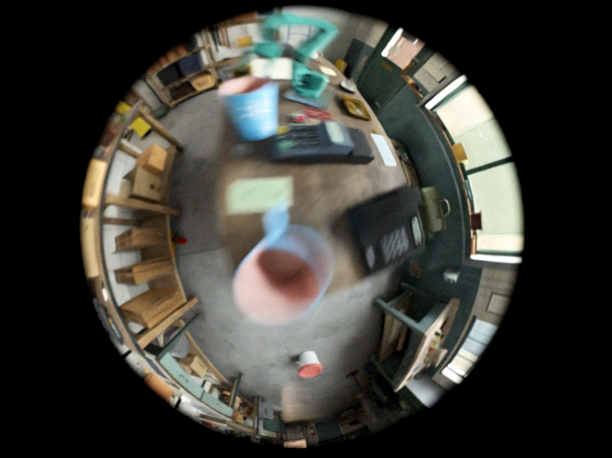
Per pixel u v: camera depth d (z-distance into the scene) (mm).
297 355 1068
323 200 247
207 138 1017
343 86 277
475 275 375
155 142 816
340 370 1155
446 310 519
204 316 913
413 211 216
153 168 633
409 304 1142
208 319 920
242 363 922
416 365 447
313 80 197
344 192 258
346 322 1205
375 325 1287
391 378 649
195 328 861
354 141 233
